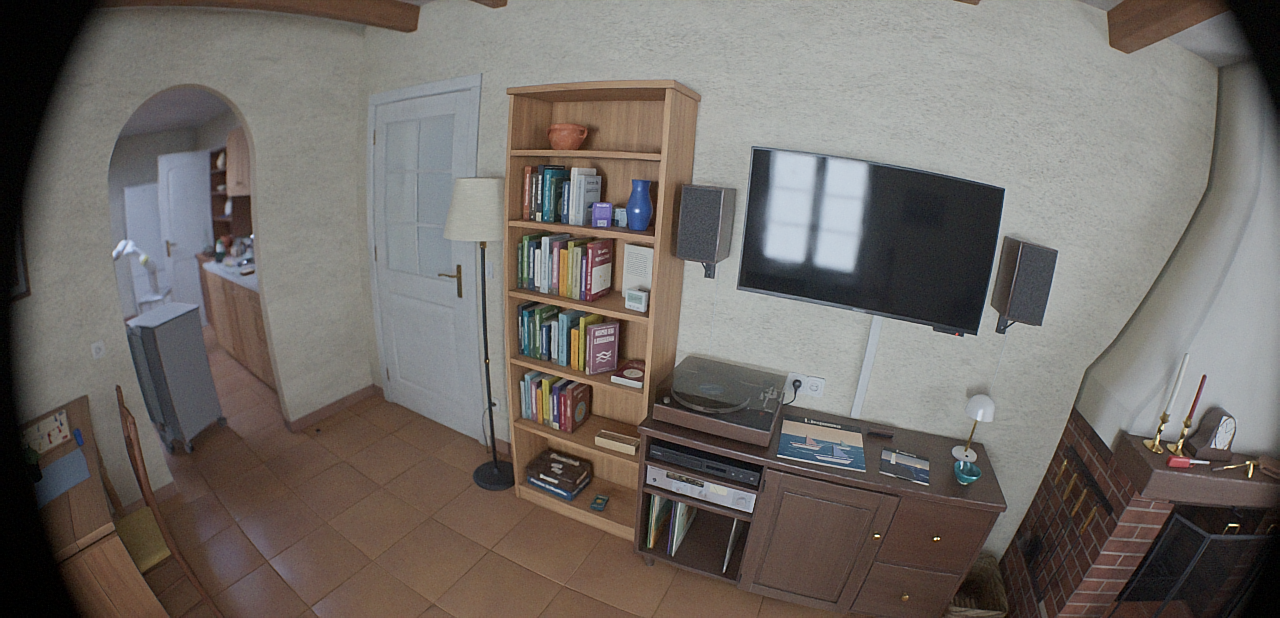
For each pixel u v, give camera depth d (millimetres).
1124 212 1185
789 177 1532
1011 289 1295
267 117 1896
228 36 1467
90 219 1006
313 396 2592
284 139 2050
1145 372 1044
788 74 1585
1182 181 1013
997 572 1562
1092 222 1261
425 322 2667
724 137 1746
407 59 2229
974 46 1280
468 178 2029
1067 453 1399
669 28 1693
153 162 3461
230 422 2362
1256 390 706
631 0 1710
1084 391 1370
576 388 2086
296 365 2441
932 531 1369
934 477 1420
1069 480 1325
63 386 915
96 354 1119
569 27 1842
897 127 1491
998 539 1695
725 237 1726
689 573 1918
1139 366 1090
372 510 1998
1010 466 1611
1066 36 1099
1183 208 1038
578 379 1938
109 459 1173
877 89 1478
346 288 2749
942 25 1304
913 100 1438
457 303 2510
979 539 1305
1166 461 806
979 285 1370
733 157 1755
